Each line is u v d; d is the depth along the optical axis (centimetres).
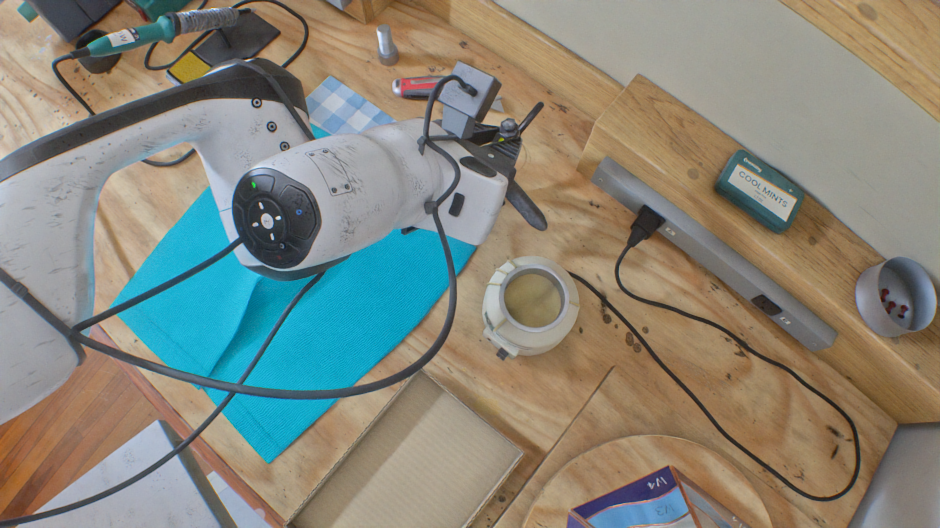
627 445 56.3
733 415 61.9
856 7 20.5
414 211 41.0
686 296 66.3
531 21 67.3
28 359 23.2
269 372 61.4
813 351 60.3
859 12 20.4
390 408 60.8
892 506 56.3
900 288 54.0
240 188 32.7
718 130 59.4
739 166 55.6
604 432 59.3
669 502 48.9
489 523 57.6
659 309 65.6
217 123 36.5
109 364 142.2
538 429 60.9
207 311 63.3
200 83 35.1
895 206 49.5
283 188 31.5
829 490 59.2
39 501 129.3
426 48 76.5
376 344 62.8
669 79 59.3
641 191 61.8
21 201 24.3
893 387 57.0
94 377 140.9
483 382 62.4
